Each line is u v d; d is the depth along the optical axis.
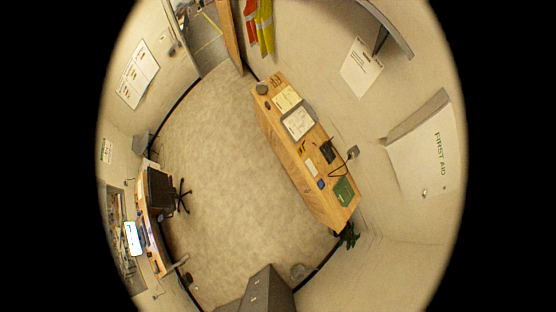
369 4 0.112
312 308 0.766
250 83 2.059
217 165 1.652
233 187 1.601
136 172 0.833
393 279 0.313
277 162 1.742
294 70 1.027
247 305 0.709
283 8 0.619
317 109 1.054
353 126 0.747
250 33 1.044
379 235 0.850
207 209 1.473
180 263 1.068
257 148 1.768
